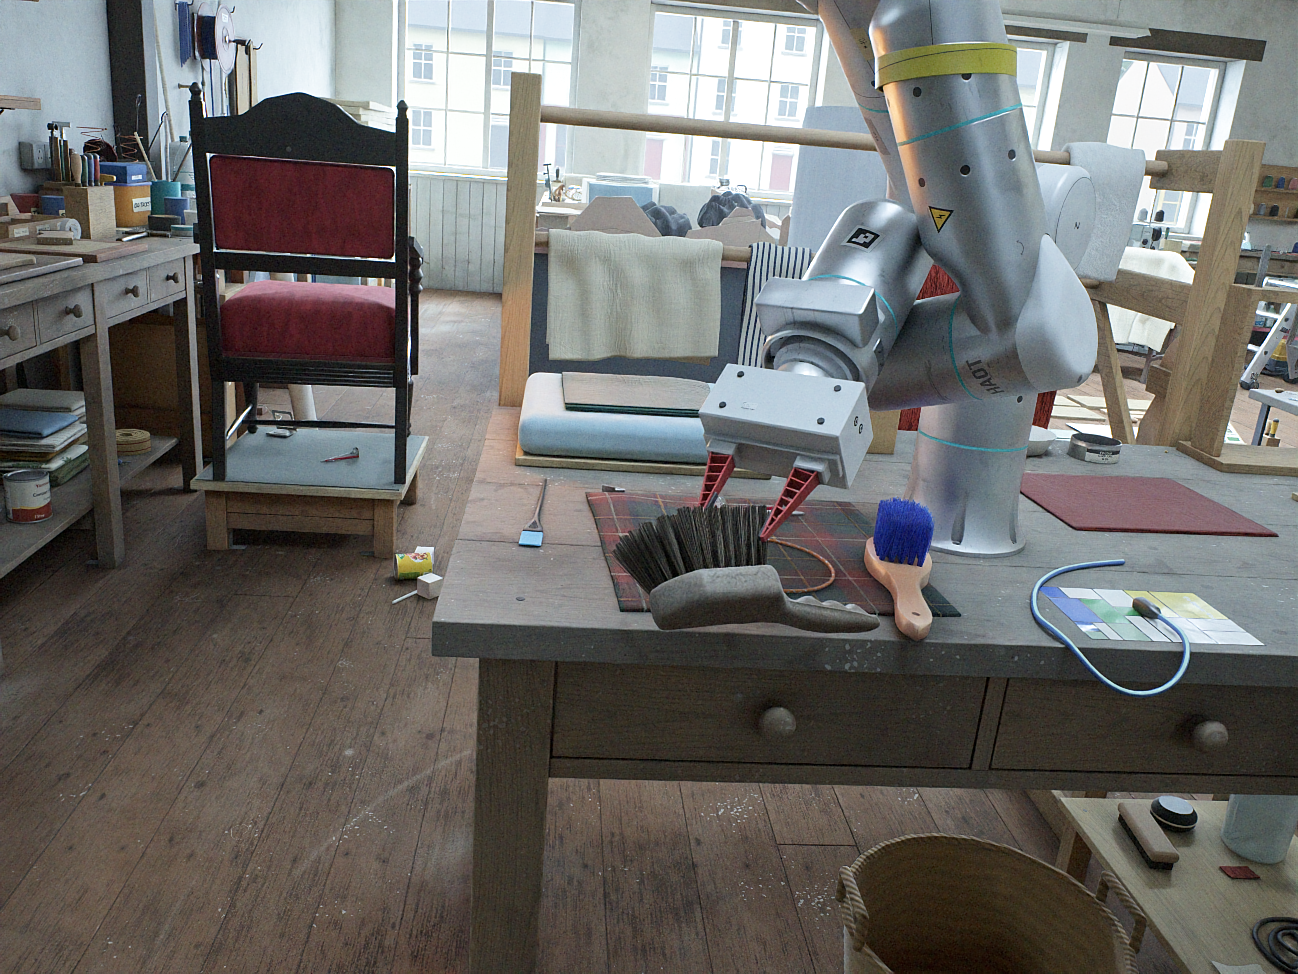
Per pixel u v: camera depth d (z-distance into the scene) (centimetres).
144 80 431.8
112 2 421.9
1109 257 186.9
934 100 83.6
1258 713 104.6
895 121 87.6
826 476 81.5
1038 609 104.5
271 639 267.0
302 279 512.0
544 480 130.4
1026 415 115.8
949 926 170.7
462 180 878.2
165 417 393.9
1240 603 110.4
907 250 92.0
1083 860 188.0
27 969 158.2
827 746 102.0
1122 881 168.6
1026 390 90.4
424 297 850.7
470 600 95.8
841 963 173.8
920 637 93.5
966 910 169.9
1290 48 893.8
